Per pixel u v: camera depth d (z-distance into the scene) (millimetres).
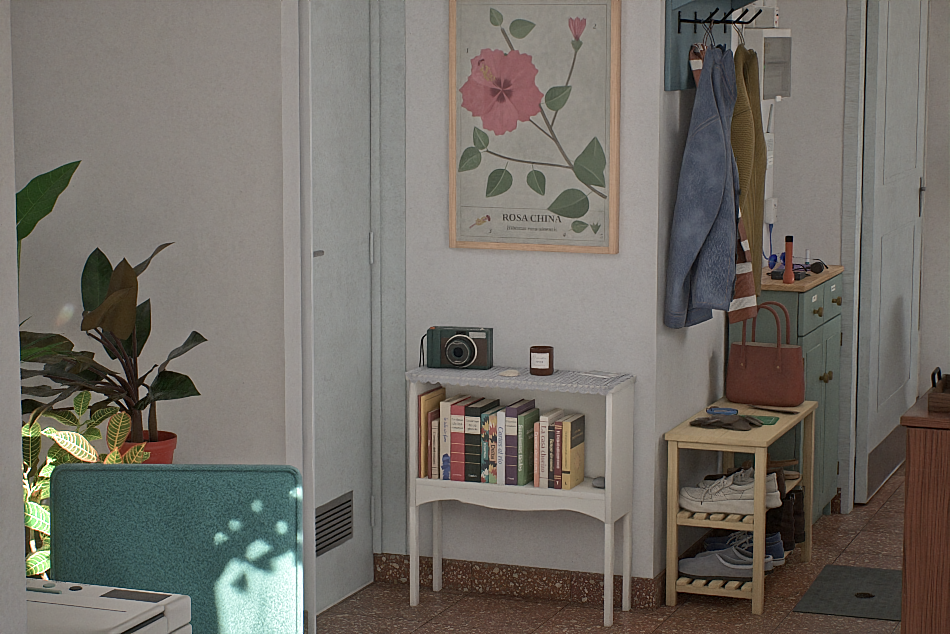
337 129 5891
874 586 6232
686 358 6207
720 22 6017
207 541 3572
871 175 7147
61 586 2779
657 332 5904
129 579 3570
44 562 4908
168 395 5143
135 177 5561
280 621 3575
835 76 7017
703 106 5835
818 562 6528
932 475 4469
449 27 5960
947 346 4853
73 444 4918
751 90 6170
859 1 6953
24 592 2319
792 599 6103
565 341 5991
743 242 6050
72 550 3580
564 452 5821
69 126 5614
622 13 5812
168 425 5619
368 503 6223
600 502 5785
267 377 5494
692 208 5841
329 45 5815
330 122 5845
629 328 5918
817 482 6841
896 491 7535
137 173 5557
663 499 6049
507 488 5878
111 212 5600
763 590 5948
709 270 5859
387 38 6057
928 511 4482
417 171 6089
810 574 6384
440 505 6165
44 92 5628
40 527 4888
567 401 5990
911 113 7773
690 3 5988
